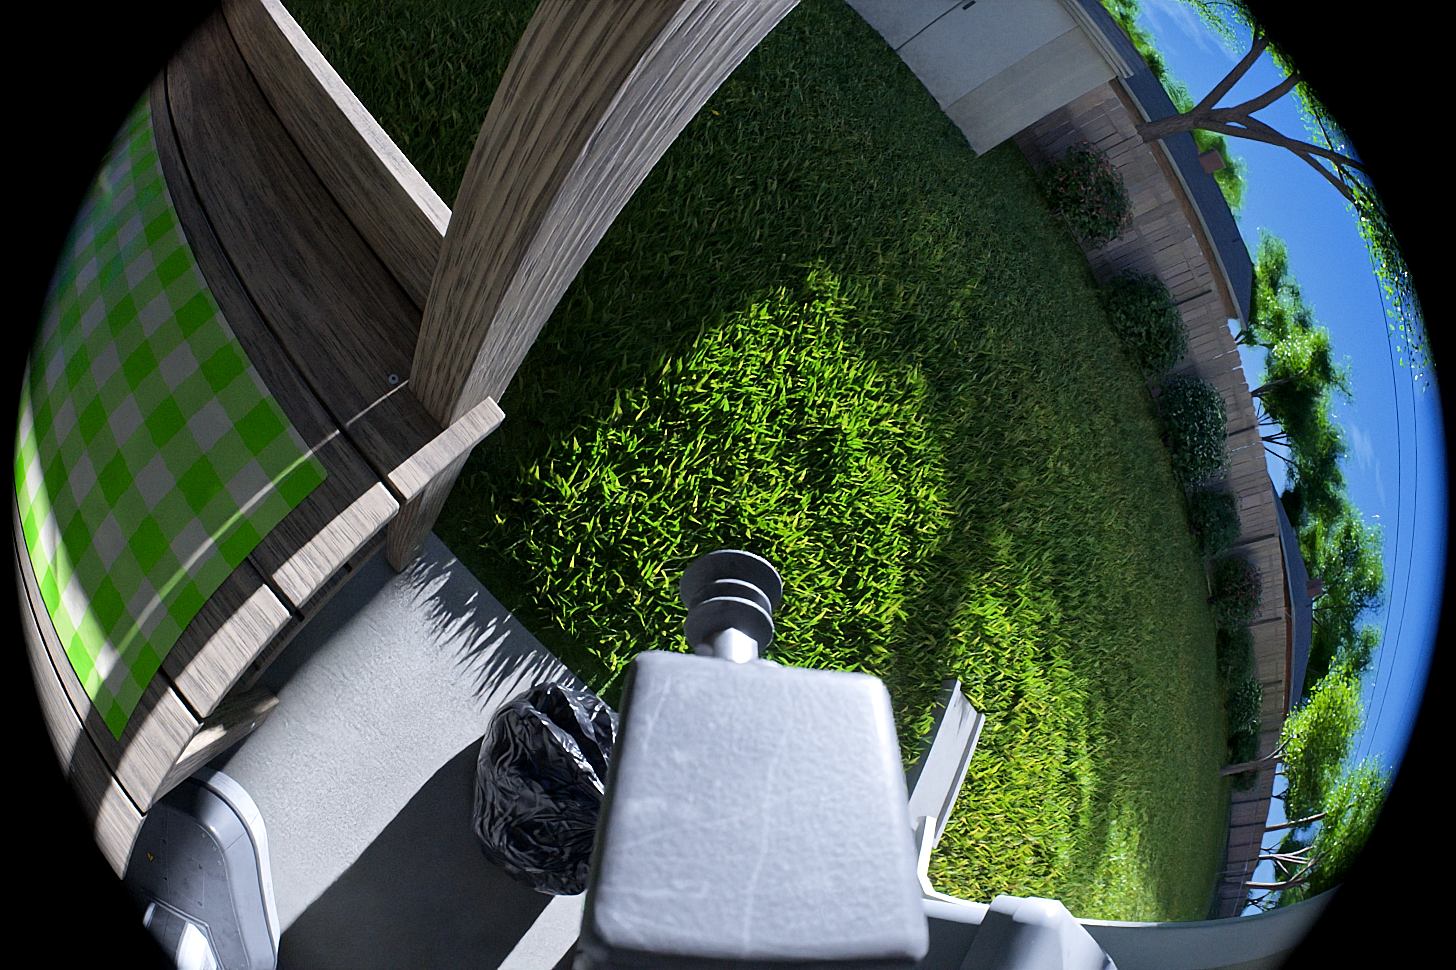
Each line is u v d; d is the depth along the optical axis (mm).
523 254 201
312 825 770
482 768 850
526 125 152
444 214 297
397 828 879
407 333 354
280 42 223
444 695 1020
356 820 832
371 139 270
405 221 302
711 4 112
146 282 215
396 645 986
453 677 1042
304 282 308
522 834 763
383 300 346
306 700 842
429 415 355
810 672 63
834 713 58
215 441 254
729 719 56
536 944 959
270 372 286
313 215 316
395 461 334
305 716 832
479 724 1048
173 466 231
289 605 866
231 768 695
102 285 179
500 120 155
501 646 1120
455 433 364
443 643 1047
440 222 295
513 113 151
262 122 281
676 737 53
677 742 53
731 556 124
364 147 270
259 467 273
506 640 1130
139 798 156
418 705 982
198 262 249
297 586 277
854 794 50
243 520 261
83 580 165
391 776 906
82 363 170
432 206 293
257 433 275
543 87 138
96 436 185
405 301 357
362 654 938
